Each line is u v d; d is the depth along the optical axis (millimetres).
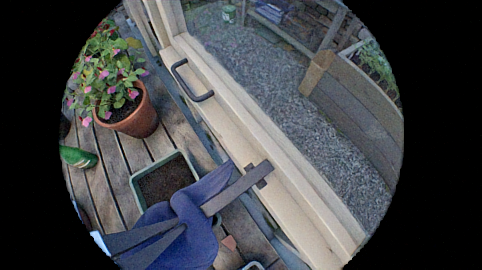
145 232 129
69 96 596
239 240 388
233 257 370
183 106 742
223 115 265
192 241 158
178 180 423
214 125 258
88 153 435
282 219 200
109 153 485
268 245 381
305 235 190
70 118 545
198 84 294
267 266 360
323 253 179
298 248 200
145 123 441
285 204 207
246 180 193
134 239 118
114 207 415
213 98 280
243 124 215
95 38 465
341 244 149
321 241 186
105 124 362
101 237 99
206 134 680
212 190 221
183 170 429
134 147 494
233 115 232
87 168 454
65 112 559
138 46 471
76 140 504
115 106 374
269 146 197
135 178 407
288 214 202
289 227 195
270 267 358
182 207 168
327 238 173
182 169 429
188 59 277
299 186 177
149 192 404
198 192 230
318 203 168
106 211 409
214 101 277
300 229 194
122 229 391
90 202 417
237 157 235
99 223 394
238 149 240
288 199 210
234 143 244
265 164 200
